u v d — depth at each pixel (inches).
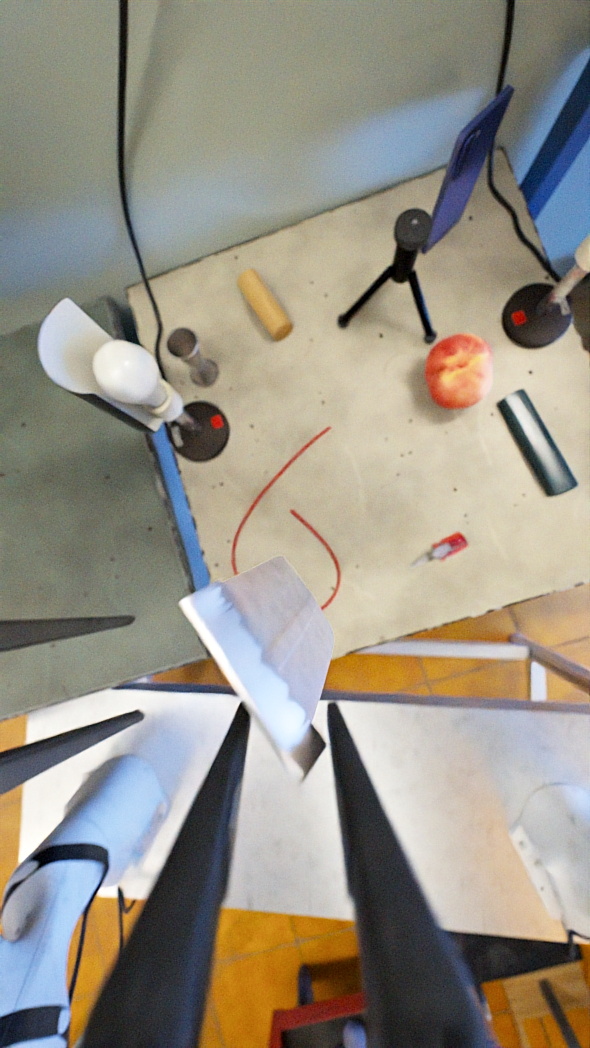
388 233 21.85
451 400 18.76
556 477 19.47
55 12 11.93
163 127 15.79
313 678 7.83
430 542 20.50
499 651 42.45
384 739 26.95
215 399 22.09
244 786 27.57
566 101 19.24
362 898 3.41
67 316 12.36
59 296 22.38
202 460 21.42
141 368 13.19
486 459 20.54
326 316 21.84
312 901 26.65
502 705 27.26
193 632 21.29
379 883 3.48
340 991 46.55
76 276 21.42
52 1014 15.36
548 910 25.04
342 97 16.77
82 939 20.49
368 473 21.04
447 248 21.50
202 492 21.78
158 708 28.48
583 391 20.34
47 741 6.63
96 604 21.88
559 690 46.67
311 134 17.89
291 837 27.05
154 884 3.46
